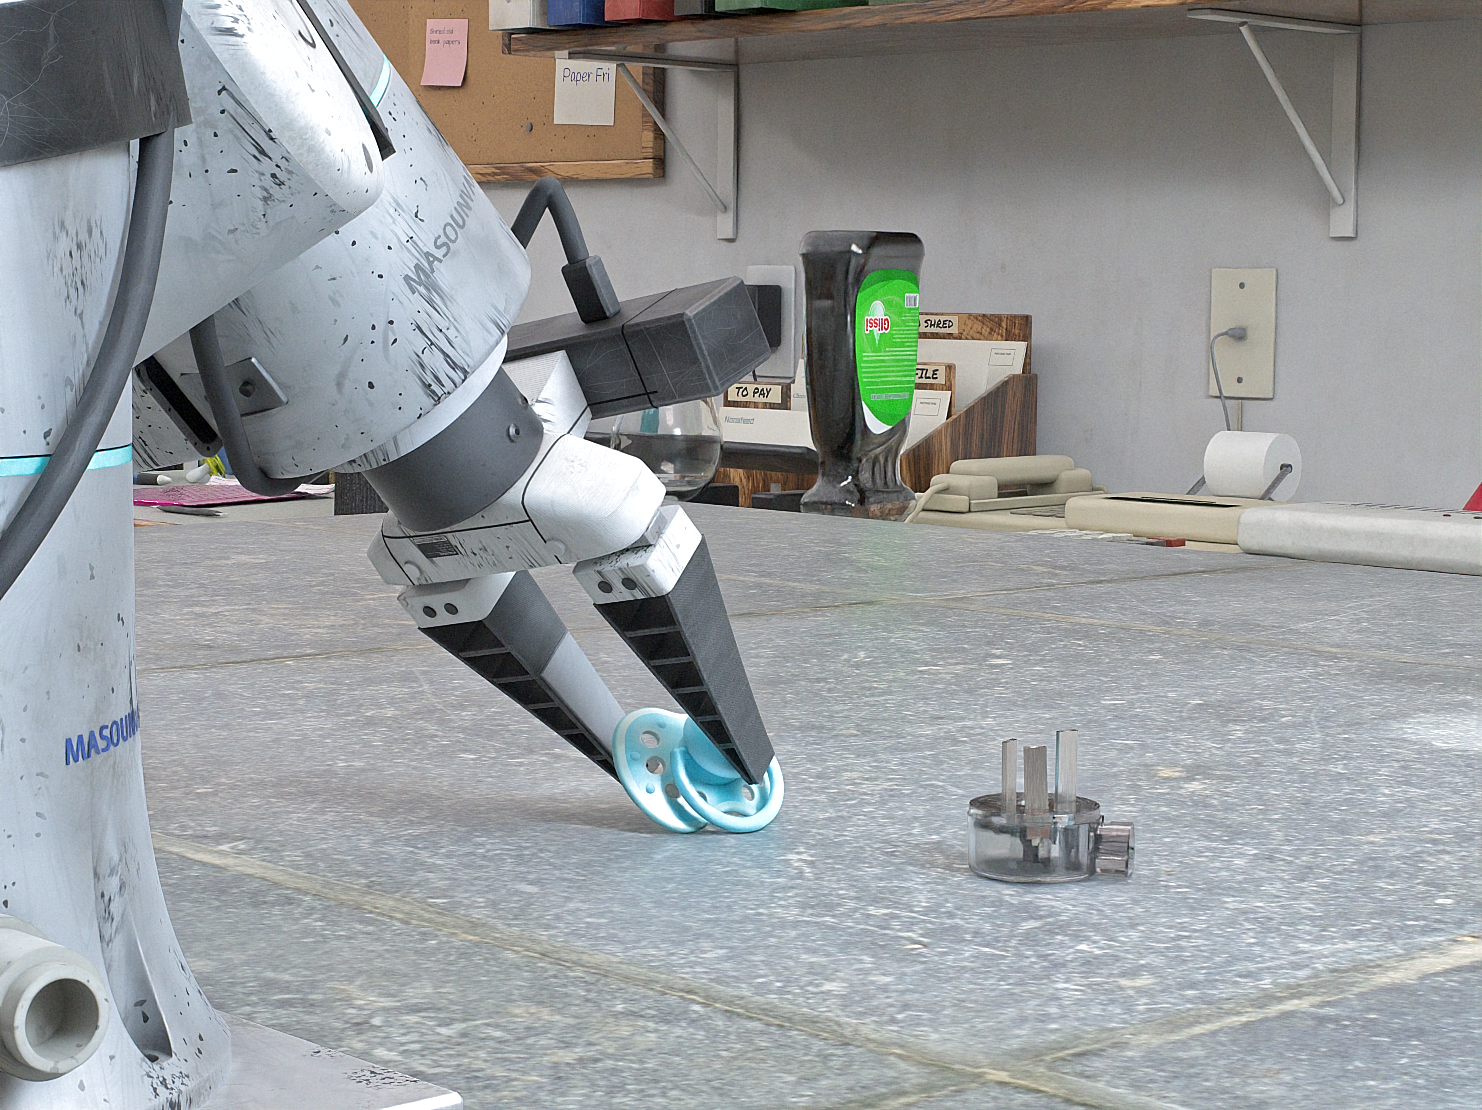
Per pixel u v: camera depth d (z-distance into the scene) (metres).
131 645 0.560
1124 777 0.985
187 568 1.650
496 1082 0.604
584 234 3.270
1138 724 1.103
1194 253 2.670
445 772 0.981
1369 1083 0.609
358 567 1.665
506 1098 0.593
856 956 0.720
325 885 0.798
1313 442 2.589
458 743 1.042
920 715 1.121
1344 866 0.837
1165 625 1.422
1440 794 0.957
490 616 0.869
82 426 0.522
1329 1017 0.664
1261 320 2.615
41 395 0.522
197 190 0.638
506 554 0.833
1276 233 2.604
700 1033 0.645
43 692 0.526
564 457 0.822
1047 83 2.782
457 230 0.776
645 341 0.836
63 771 0.530
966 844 0.865
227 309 0.754
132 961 0.548
